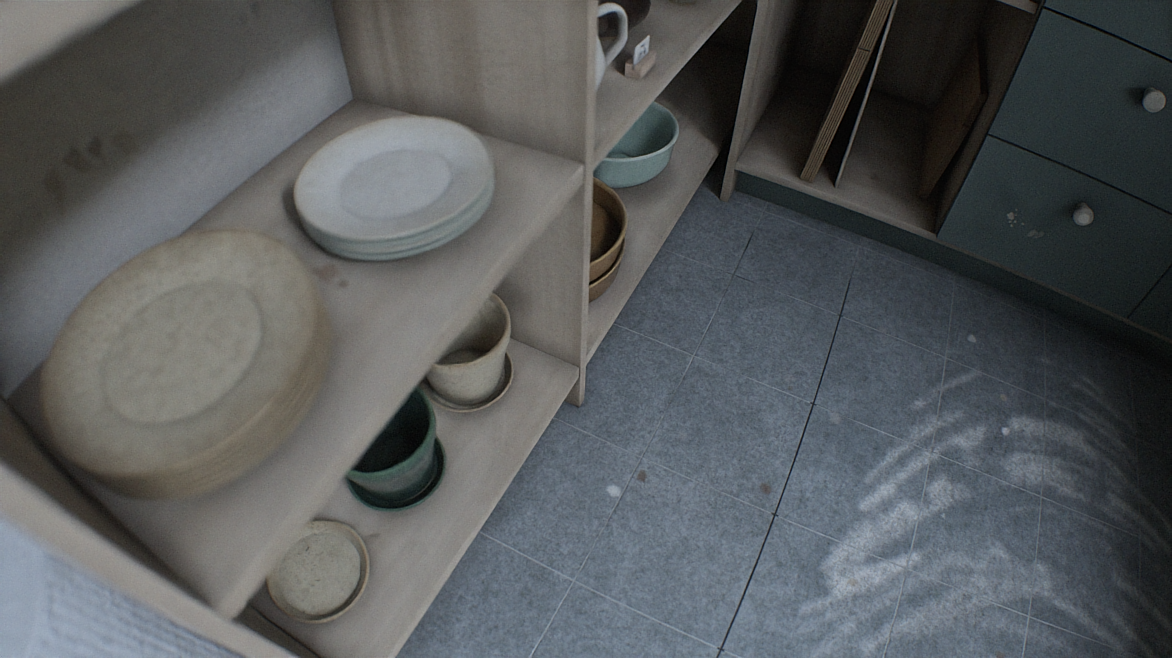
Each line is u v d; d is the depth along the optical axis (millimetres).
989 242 1047
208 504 402
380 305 522
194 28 507
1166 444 912
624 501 901
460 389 824
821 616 778
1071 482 882
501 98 635
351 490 772
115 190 499
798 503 891
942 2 1243
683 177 1212
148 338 447
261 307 464
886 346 1079
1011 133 893
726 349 1079
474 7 567
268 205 612
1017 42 843
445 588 815
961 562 812
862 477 914
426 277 542
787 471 926
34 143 410
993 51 1015
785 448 952
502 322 840
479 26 581
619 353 1075
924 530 850
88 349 430
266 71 608
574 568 836
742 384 1031
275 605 670
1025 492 878
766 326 1111
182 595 316
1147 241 859
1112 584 759
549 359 931
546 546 857
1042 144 873
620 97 735
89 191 475
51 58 395
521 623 785
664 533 867
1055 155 871
